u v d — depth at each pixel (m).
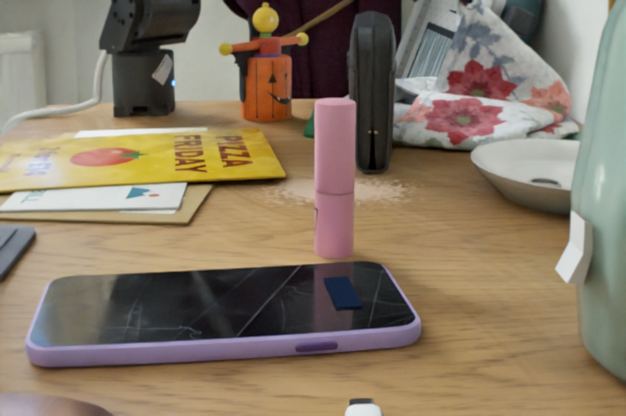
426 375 0.269
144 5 0.673
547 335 0.296
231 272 0.338
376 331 0.285
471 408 0.247
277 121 0.696
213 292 0.317
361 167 0.524
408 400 0.253
